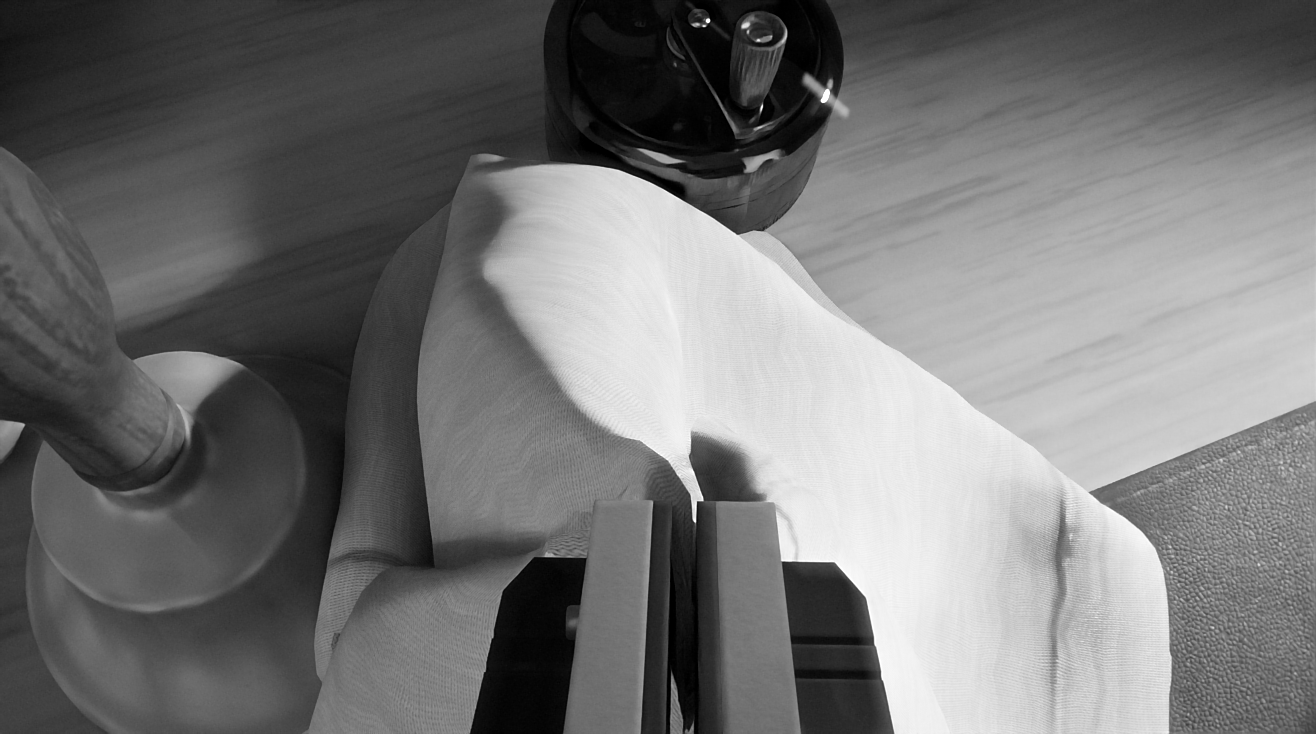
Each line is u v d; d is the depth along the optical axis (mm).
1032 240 293
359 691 153
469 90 301
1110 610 247
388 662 147
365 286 280
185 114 295
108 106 294
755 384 246
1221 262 293
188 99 296
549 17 270
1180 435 276
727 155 257
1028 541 251
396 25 307
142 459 182
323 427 237
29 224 130
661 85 267
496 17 309
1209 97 310
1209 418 278
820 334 254
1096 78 310
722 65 255
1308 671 254
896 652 164
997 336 283
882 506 238
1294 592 260
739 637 92
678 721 128
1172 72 312
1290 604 259
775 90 295
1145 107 308
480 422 153
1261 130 307
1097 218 296
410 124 296
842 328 258
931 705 173
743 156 257
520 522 139
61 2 305
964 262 290
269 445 208
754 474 152
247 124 294
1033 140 303
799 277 278
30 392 143
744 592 97
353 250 283
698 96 269
